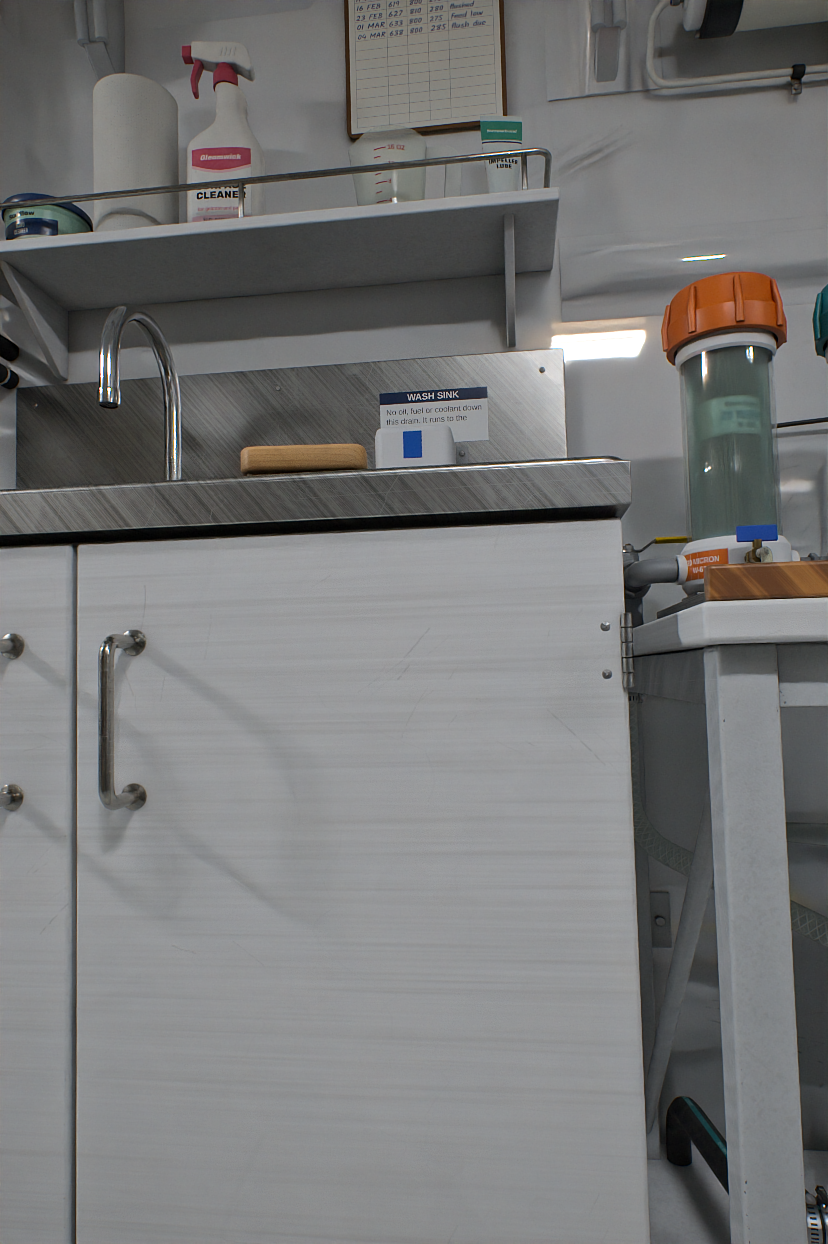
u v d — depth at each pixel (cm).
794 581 46.2
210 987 54.9
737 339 76.7
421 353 111.2
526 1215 51.5
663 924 101.7
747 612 46.2
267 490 55.4
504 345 109.8
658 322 107.4
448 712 54.0
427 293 111.6
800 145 106.5
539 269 109.0
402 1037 53.1
